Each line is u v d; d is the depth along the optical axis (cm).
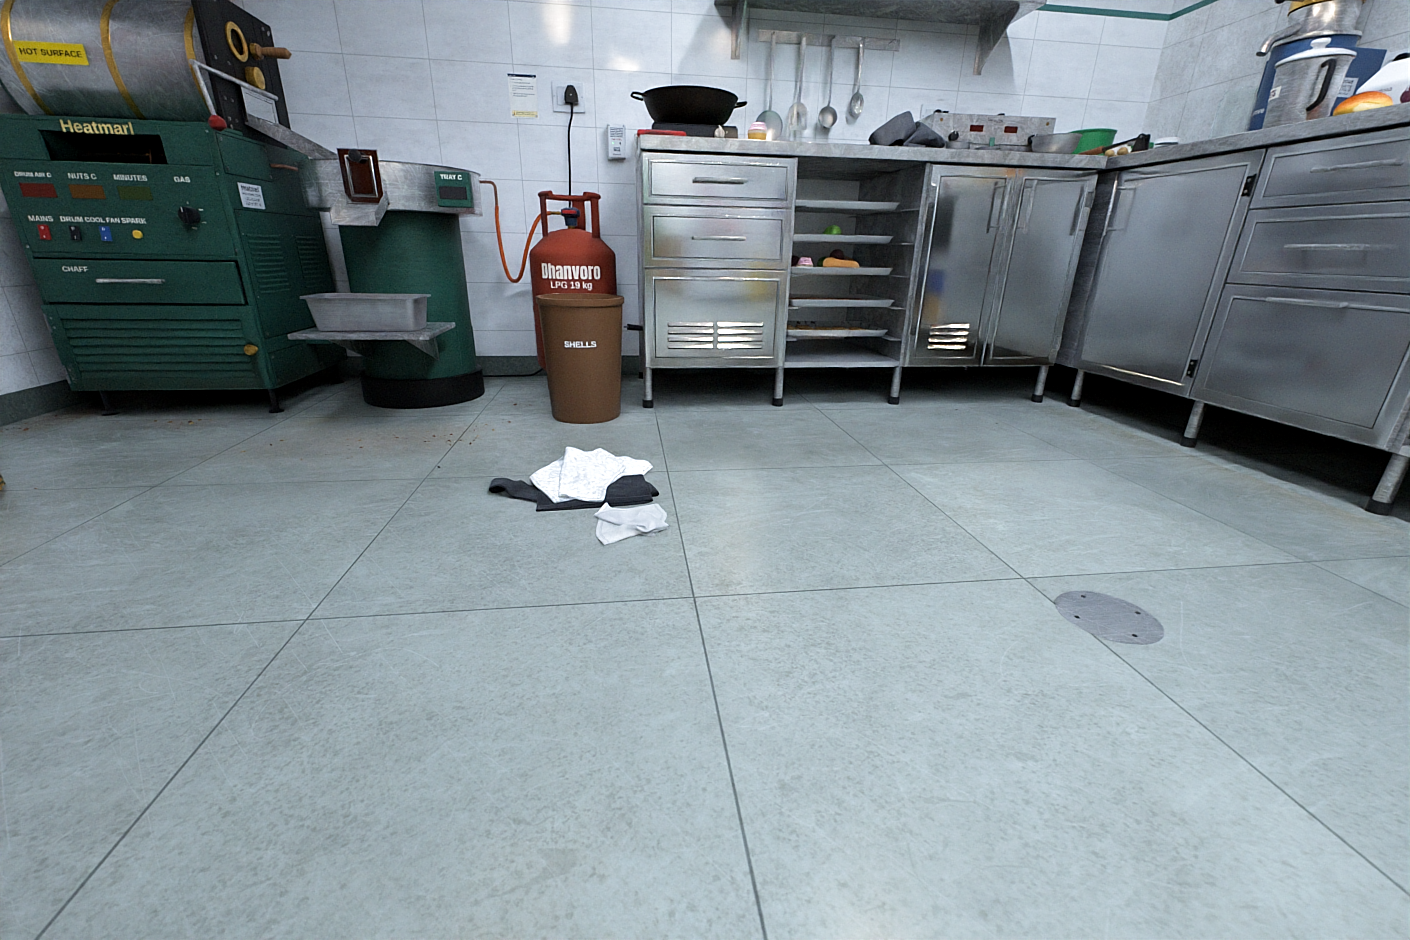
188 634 87.1
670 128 195.0
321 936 49.6
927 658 85.3
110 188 169.0
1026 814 61.8
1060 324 221.9
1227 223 165.9
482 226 241.6
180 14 167.9
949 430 195.9
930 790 64.3
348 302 170.5
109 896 52.3
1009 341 221.5
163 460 154.9
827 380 268.0
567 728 71.5
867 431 192.9
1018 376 285.9
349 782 63.8
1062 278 215.6
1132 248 196.8
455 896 52.9
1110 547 119.1
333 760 66.5
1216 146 166.7
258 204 187.4
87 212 170.2
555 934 50.1
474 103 226.4
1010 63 246.6
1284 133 149.7
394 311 173.3
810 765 67.1
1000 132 214.6
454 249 205.7
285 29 211.0
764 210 193.7
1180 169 179.3
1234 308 164.7
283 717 72.3
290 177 206.4
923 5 221.3
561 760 67.1
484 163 233.8
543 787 63.7
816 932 50.7
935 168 196.2
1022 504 138.8
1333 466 169.1
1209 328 172.1
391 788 63.2
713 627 91.2
